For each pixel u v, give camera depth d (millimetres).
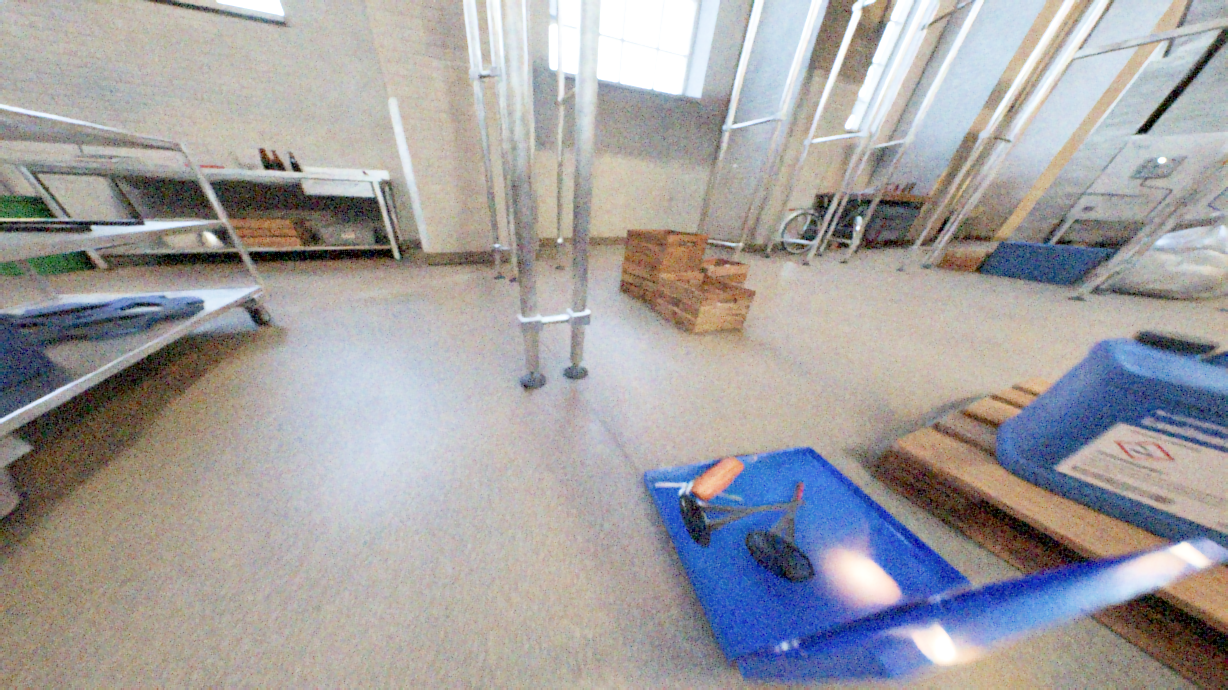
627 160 3903
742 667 395
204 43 2269
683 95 3720
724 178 4274
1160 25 5177
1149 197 3382
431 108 2209
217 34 2271
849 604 494
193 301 1156
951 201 5537
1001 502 553
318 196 2952
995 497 559
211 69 2341
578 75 656
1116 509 520
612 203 4124
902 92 5042
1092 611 489
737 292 1442
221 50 2313
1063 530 503
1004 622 254
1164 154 3273
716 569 535
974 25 4458
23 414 591
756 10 2329
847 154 5289
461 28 2058
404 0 1901
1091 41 5625
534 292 870
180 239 2405
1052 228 3958
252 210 2828
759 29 3496
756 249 4250
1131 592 278
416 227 3398
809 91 3297
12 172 2242
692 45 3789
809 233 4026
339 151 2846
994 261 3190
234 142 2574
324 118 2700
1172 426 460
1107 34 5486
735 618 472
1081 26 2484
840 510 647
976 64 4503
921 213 5366
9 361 668
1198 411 442
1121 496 514
